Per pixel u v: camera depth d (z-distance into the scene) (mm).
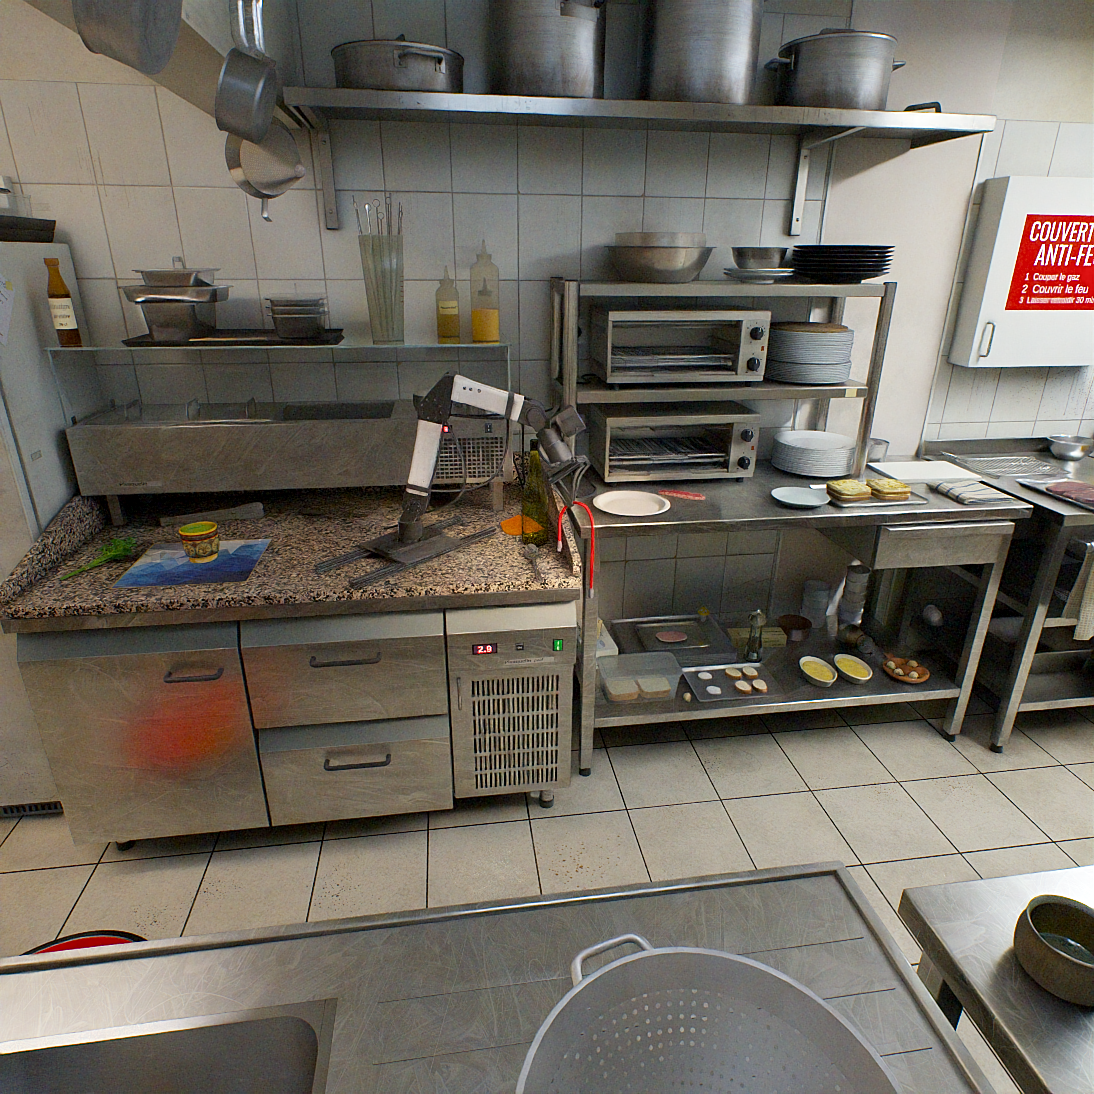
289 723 1834
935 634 2812
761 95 2195
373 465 2065
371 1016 706
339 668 1797
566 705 1988
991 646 2633
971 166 2366
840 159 2298
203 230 2109
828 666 2490
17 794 2071
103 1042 684
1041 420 2760
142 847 2029
